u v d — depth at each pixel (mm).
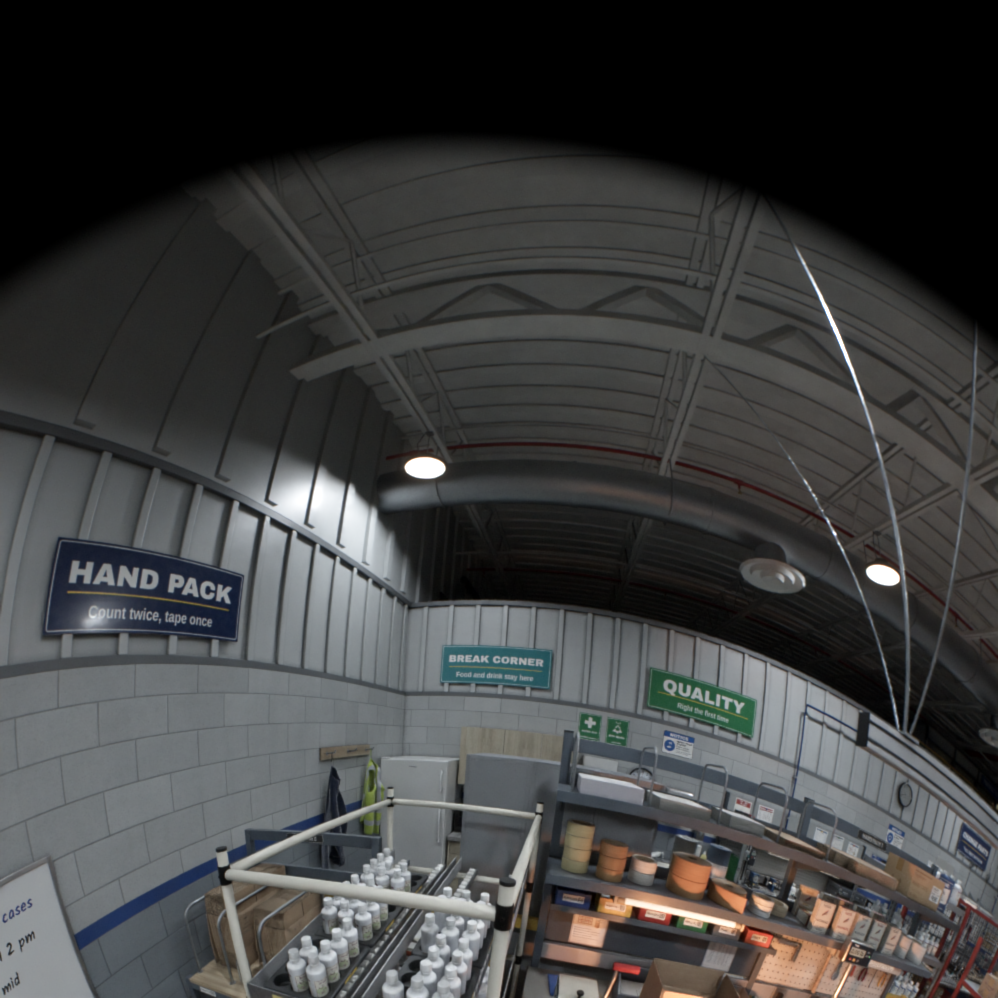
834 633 2993
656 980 1313
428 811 3759
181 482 533
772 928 1242
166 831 1527
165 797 1460
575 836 1402
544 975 1852
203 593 1115
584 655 3184
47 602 421
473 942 1072
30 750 677
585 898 1559
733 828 1131
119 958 1368
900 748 358
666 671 2990
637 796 1160
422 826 3849
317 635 2158
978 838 1808
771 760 3034
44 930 930
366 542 2044
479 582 5163
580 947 1824
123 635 850
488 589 5824
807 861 1029
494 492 1693
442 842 3880
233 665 1559
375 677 3137
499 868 1915
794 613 3210
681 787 3548
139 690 1077
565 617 3011
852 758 2577
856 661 3372
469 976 1037
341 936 1012
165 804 1473
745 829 1117
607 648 3075
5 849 691
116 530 472
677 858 1340
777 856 3470
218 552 1042
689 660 2859
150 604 881
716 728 3112
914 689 2610
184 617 1099
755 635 4886
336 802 2870
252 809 2133
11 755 601
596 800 1191
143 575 748
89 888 1145
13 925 775
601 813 1657
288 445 775
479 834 1859
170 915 1669
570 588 5708
